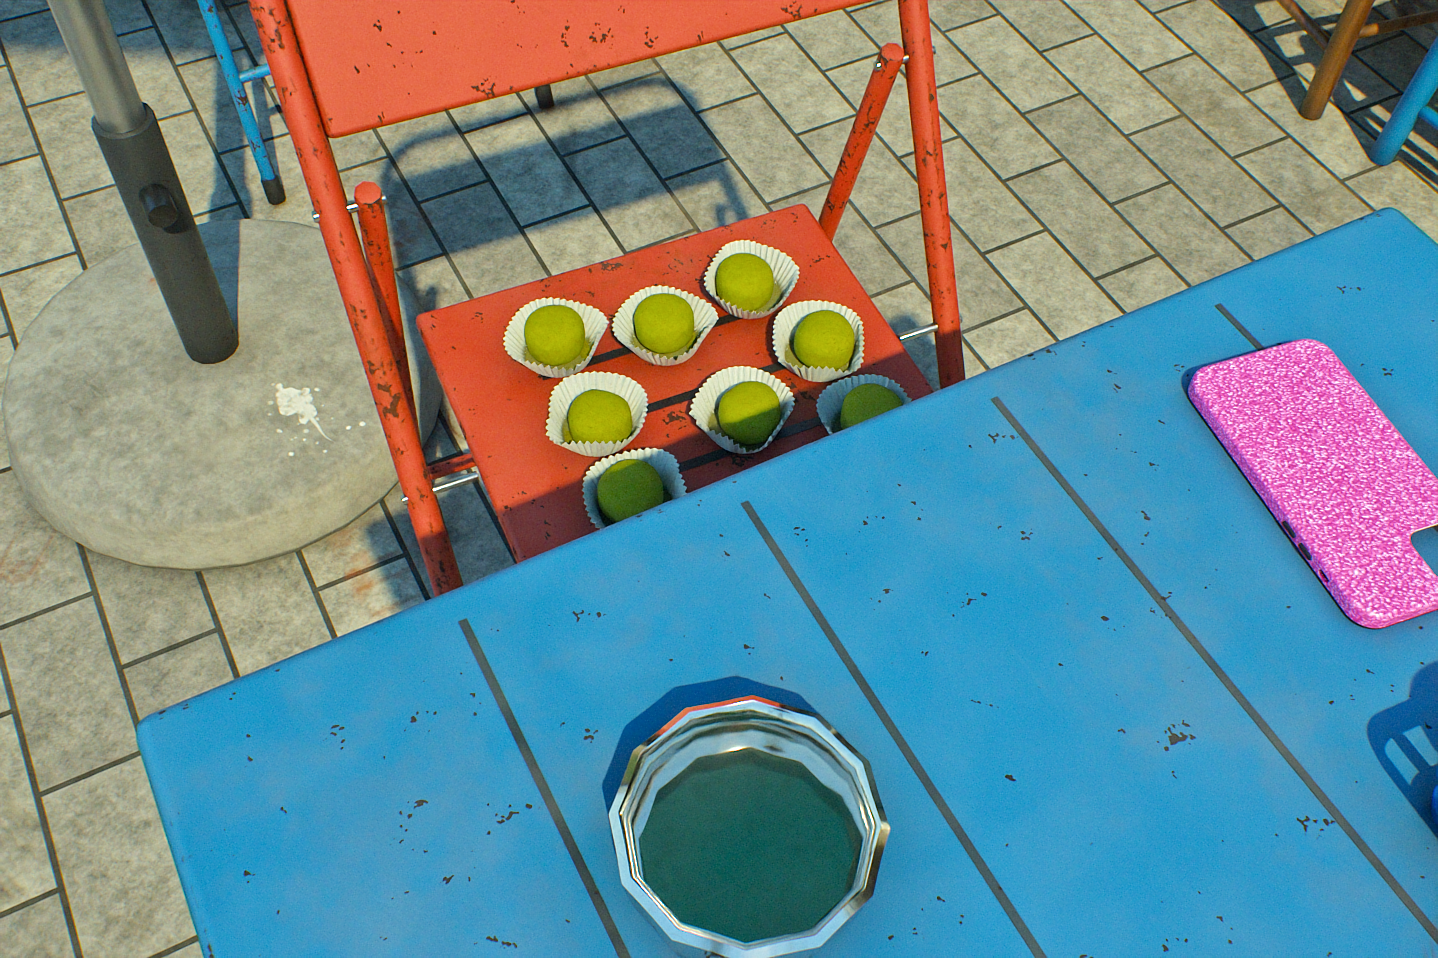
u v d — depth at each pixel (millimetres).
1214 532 662
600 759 588
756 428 1023
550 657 616
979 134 1939
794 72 2008
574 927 547
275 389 1538
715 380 1056
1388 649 627
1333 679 618
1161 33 2078
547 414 1059
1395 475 670
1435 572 652
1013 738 598
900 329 1725
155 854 1319
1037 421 699
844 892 547
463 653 616
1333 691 615
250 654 1444
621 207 1840
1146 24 2090
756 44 2043
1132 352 727
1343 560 641
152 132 1320
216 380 1537
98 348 1571
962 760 591
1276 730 603
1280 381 703
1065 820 577
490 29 914
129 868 1311
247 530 1470
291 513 1479
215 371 1545
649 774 558
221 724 594
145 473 1479
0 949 1266
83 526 1480
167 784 578
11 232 1787
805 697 607
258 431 1509
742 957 509
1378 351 731
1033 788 585
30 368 1563
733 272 1103
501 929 546
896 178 1884
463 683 607
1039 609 635
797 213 1194
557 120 1937
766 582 641
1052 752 594
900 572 645
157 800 577
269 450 1499
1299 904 559
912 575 644
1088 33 2074
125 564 1504
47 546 1515
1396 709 610
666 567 644
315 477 1487
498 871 559
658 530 656
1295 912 557
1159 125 1958
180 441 1498
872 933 548
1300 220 1852
